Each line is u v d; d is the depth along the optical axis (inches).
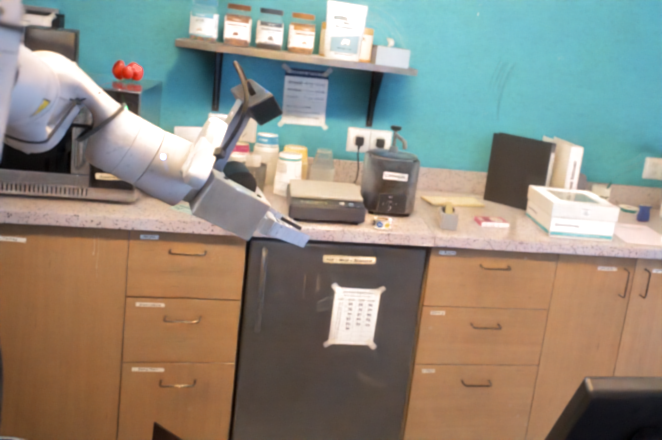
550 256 88.66
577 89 111.30
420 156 107.30
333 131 103.14
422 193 105.60
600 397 28.10
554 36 108.39
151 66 95.06
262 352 82.19
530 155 102.10
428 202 99.63
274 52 89.52
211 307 79.31
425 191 107.34
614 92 113.03
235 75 98.00
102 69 93.65
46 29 75.96
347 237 80.47
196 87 97.08
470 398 90.34
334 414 86.27
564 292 90.33
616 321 93.30
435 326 86.81
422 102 105.50
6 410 76.22
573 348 92.56
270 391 83.52
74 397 77.73
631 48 112.06
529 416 93.31
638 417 29.73
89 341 76.79
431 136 107.03
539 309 90.14
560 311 90.81
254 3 96.53
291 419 84.99
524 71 108.43
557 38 108.58
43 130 24.15
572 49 109.60
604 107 113.17
